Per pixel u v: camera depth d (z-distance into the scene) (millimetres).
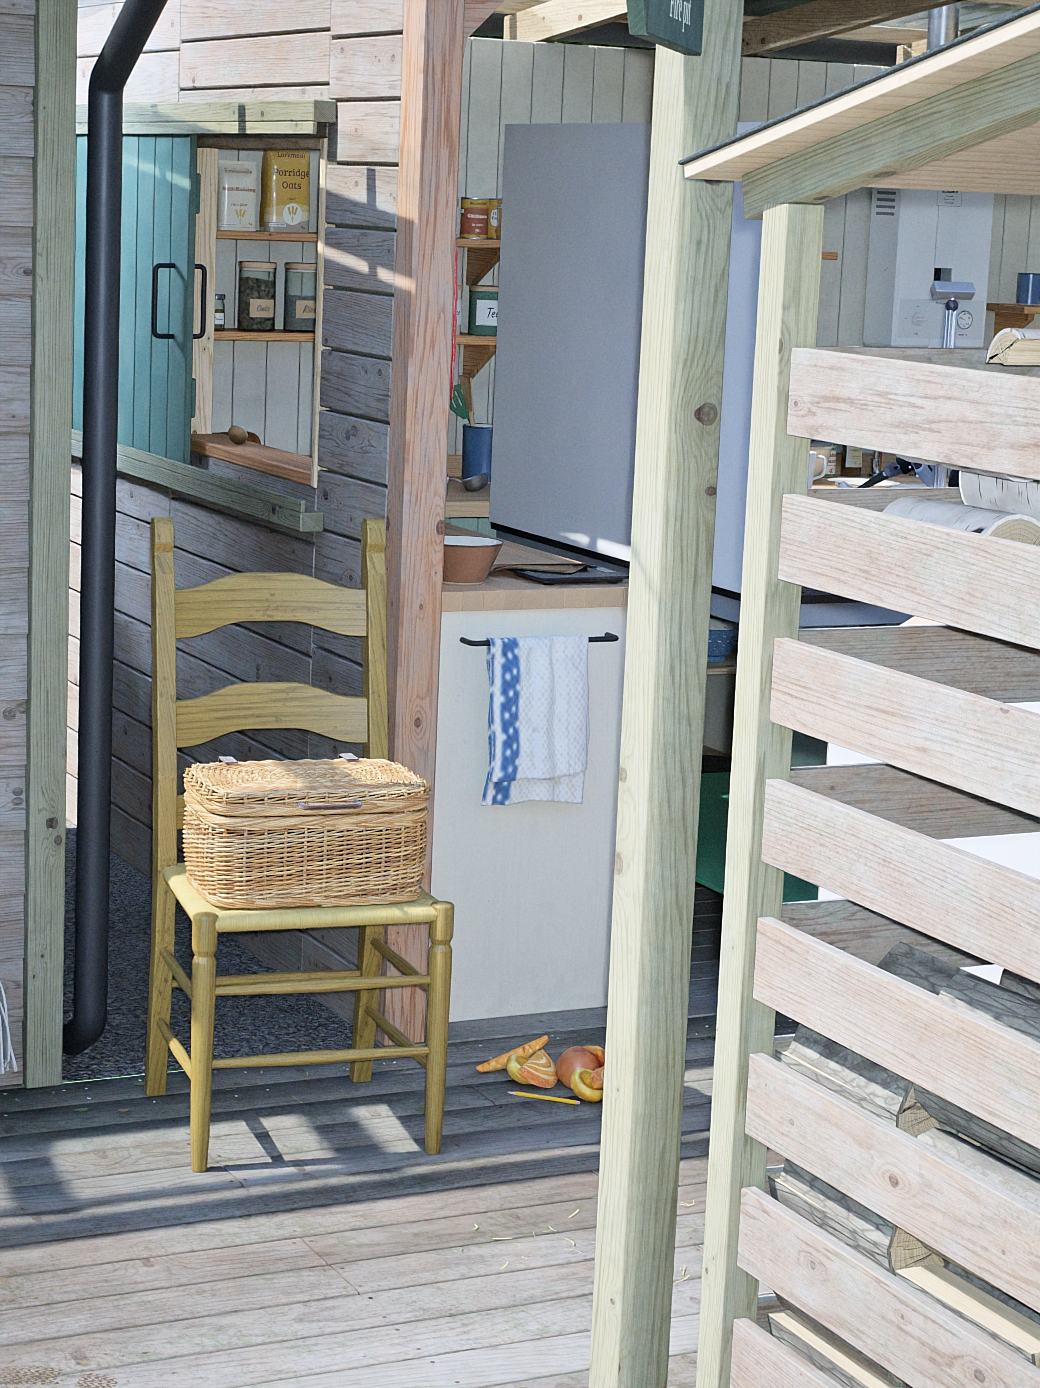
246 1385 4012
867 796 3250
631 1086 3679
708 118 3473
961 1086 2828
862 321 8383
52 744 5154
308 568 5859
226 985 4821
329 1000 5851
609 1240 3752
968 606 2784
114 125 5010
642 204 6102
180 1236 4557
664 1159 3720
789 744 3151
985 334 8588
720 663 7797
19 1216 4613
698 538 3573
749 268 5709
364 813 5142
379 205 5457
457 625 5636
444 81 5286
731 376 5790
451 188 5331
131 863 6987
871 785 3250
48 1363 4050
